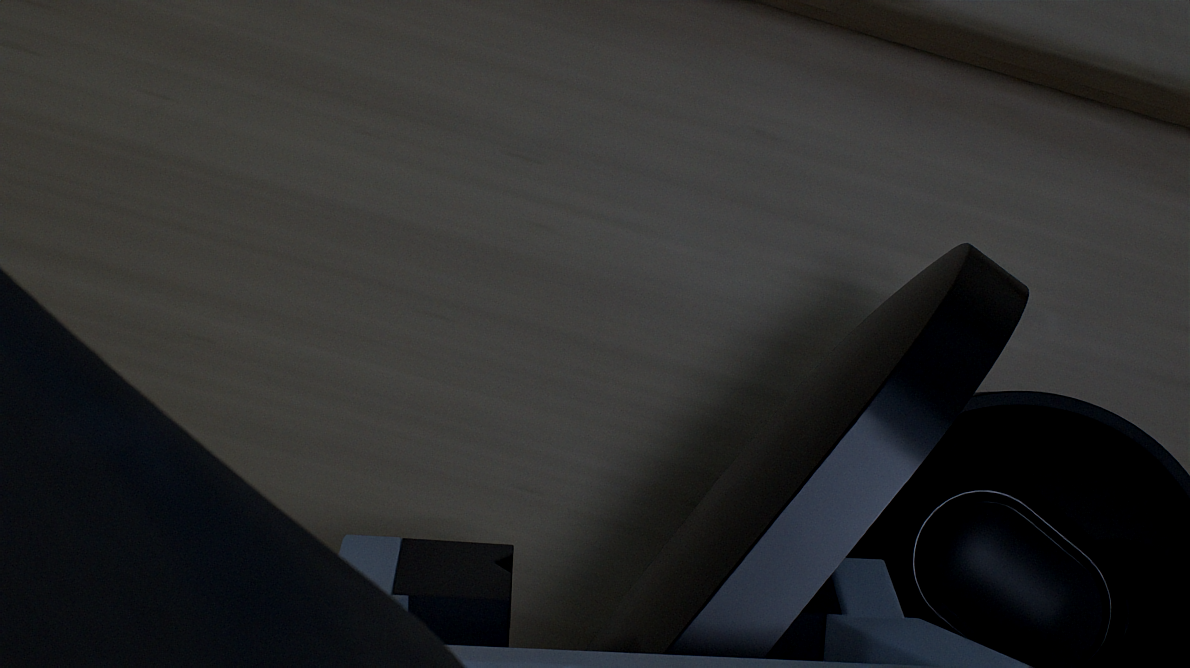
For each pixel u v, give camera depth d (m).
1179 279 0.256
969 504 0.235
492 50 0.252
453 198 0.251
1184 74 0.238
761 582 0.198
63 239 0.249
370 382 0.251
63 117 0.249
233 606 0.062
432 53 0.252
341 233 0.251
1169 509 0.237
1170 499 0.237
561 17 0.253
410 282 0.251
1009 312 0.207
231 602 0.062
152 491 0.063
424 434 0.251
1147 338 0.255
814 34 0.254
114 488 0.062
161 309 0.249
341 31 0.251
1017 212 0.255
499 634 0.210
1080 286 0.255
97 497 0.061
